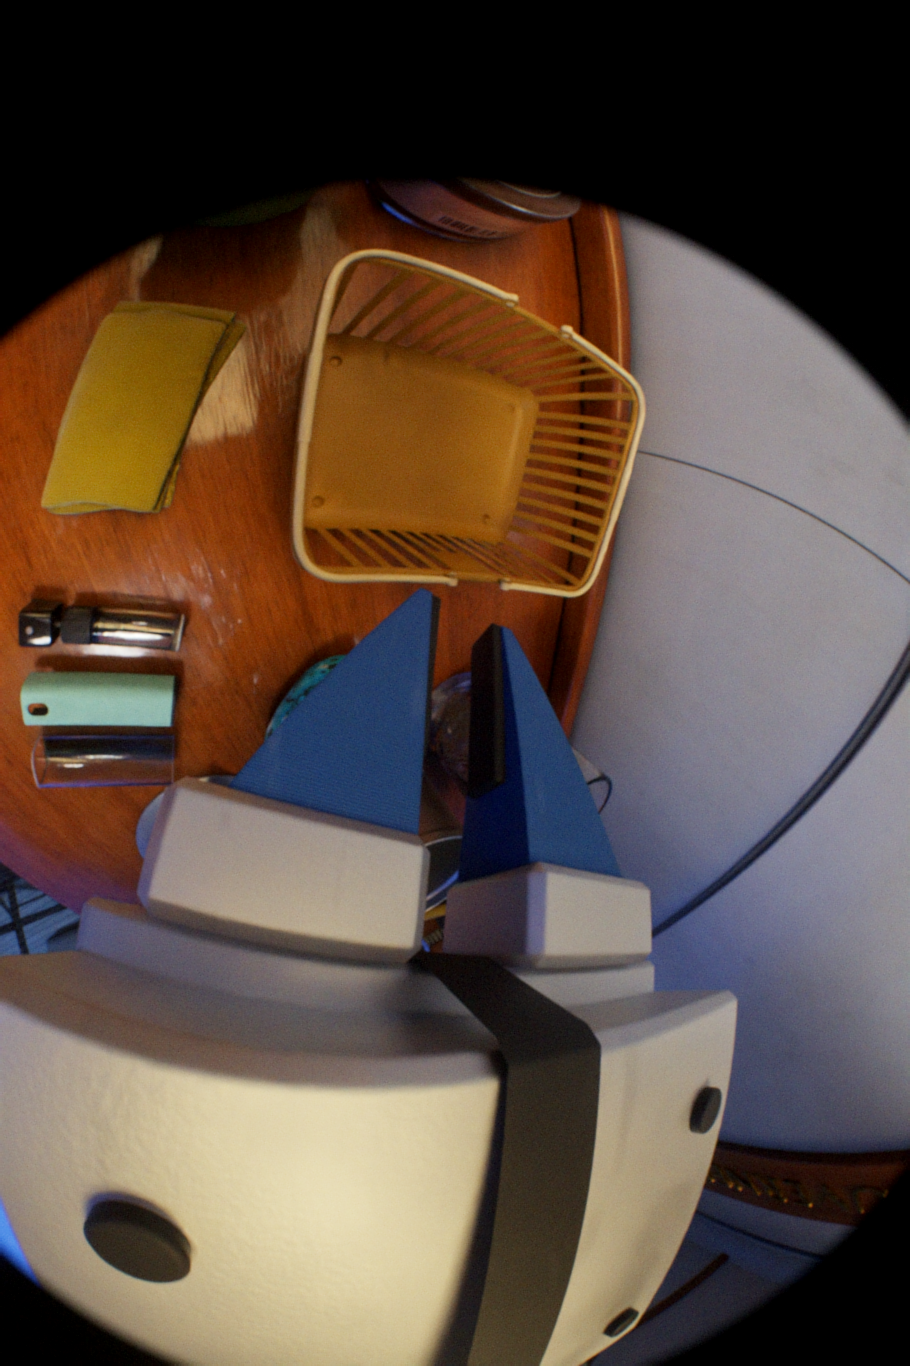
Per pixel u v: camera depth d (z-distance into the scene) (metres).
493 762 0.050
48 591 0.106
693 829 0.274
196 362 0.062
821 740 0.136
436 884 0.346
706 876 0.272
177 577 0.146
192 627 0.170
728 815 0.232
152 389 0.062
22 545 0.080
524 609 0.275
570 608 0.280
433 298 0.072
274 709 0.238
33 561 0.090
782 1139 0.157
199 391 0.076
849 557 0.071
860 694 0.100
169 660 0.175
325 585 0.194
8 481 0.052
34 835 0.182
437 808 0.281
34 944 1.219
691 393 0.088
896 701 0.075
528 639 0.302
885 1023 0.078
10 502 0.060
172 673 0.182
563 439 0.168
